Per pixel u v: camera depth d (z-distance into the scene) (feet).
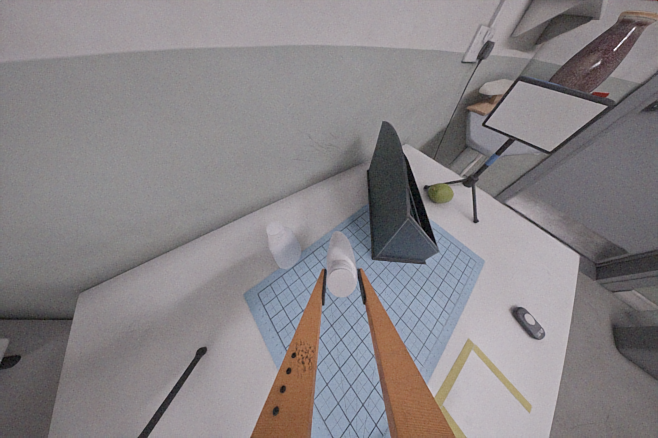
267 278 0.938
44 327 0.751
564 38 2.627
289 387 0.205
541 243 1.235
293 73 0.768
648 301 2.994
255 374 0.679
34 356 0.678
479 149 1.611
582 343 2.755
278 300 0.870
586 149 3.280
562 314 0.903
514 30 1.796
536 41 2.525
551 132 0.824
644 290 3.009
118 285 0.846
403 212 0.667
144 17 0.420
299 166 1.231
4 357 0.583
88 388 0.594
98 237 0.704
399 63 1.118
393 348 0.252
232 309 0.830
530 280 1.032
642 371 2.497
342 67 0.894
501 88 1.953
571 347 2.712
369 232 1.190
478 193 1.575
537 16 1.600
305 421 0.174
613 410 2.187
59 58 0.378
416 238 0.781
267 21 0.584
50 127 0.437
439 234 1.218
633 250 3.261
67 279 0.729
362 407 0.632
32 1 0.312
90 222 0.650
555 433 2.039
